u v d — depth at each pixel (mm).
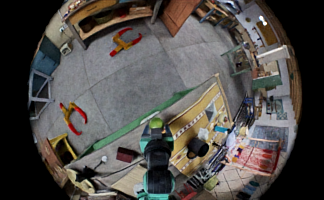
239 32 2368
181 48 1367
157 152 124
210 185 1180
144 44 1144
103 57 923
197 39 1560
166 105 974
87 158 244
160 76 1189
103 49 921
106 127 888
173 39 1332
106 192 195
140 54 1114
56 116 518
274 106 1682
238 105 1975
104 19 626
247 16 1235
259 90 2841
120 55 1014
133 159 341
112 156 306
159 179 73
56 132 461
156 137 163
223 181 1226
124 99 1004
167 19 1133
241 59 1673
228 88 1786
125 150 318
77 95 755
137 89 1070
